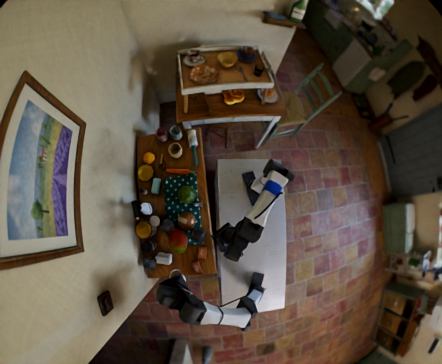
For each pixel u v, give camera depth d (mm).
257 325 1586
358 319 1607
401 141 1505
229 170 1010
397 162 1665
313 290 1662
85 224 479
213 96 1085
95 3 296
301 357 1515
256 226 542
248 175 1001
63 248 342
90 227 506
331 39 1809
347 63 1712
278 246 966
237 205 986
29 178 246
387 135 1773
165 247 936
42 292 221
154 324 1533
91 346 301
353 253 1739
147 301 1570
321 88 2040
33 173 260
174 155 935
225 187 996
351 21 1368
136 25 727
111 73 642
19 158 208
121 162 816
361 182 1870
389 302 1439
